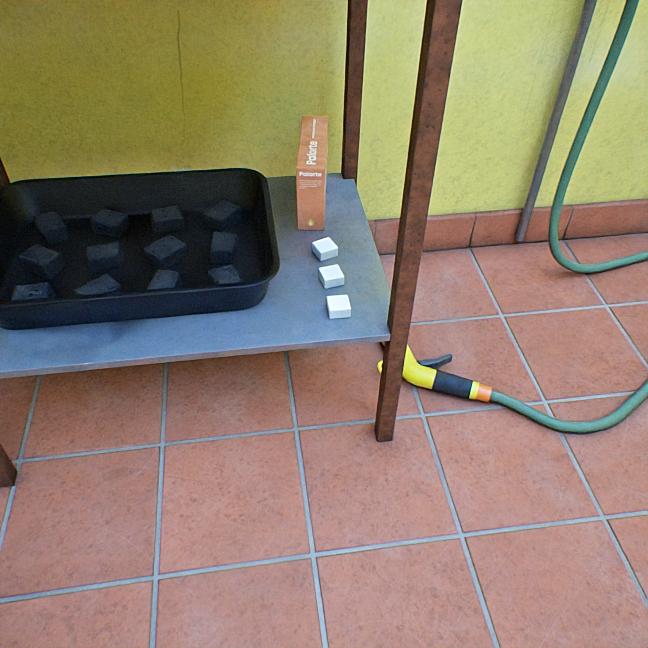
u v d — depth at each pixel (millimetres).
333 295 836
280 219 956
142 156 1057
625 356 1084
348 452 936
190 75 976
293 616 770
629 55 1062
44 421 967
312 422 974
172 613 770
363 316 809
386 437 943
